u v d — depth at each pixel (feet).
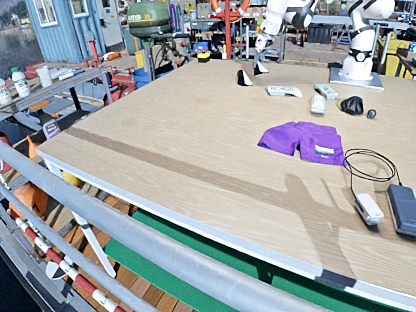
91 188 6.003
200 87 3.872
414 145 2.138
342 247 1.340
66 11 18.984
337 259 1.280
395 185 1.581
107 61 20.788
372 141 2.249
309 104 3.062
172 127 2.756
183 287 3.258
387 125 2.494
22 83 3.831
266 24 3.100
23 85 3.854
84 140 2.646
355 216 1.518
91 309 3.675
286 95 3.363
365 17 3.328
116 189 1.971
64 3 18.637
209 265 0.581
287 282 3.212
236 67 4.772
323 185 1.793
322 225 1.487
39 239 2.625
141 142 2.517
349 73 3.736
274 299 0.499
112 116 3.152
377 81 3.610
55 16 19.829
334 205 1.617
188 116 2.976
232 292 0.529
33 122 12.732
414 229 1.290
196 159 2.194
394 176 1.803
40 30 22.311
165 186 1.908
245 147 2.308
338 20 17.784
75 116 6.016
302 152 2.110
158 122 2.892
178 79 4.336
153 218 4.363
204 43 18.344
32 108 14.469
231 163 2.109
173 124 2.819
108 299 2.053
